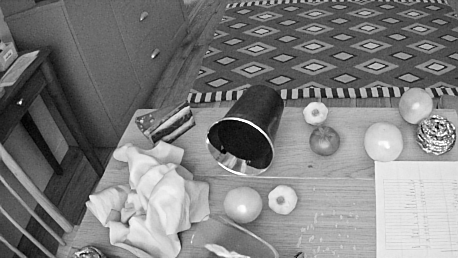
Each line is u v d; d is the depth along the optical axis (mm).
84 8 1482
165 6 2303
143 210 652
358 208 662
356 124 808
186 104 805
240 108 703
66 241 989
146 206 635
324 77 2178
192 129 842
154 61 2205
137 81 2032
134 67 1976
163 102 2166
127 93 1932
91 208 688
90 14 1535
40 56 1237
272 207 656
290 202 648
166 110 785
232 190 642
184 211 610
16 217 1514
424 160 723
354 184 699
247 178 731
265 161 724
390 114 821
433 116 741
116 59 1802
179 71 2381
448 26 2513
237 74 2275
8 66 1237
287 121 833
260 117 695
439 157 724
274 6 2892
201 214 674
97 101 1704
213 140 721
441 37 2413
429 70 2158
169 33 2398
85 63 1544
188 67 2400
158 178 639
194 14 2967
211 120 857
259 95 746
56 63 1551
